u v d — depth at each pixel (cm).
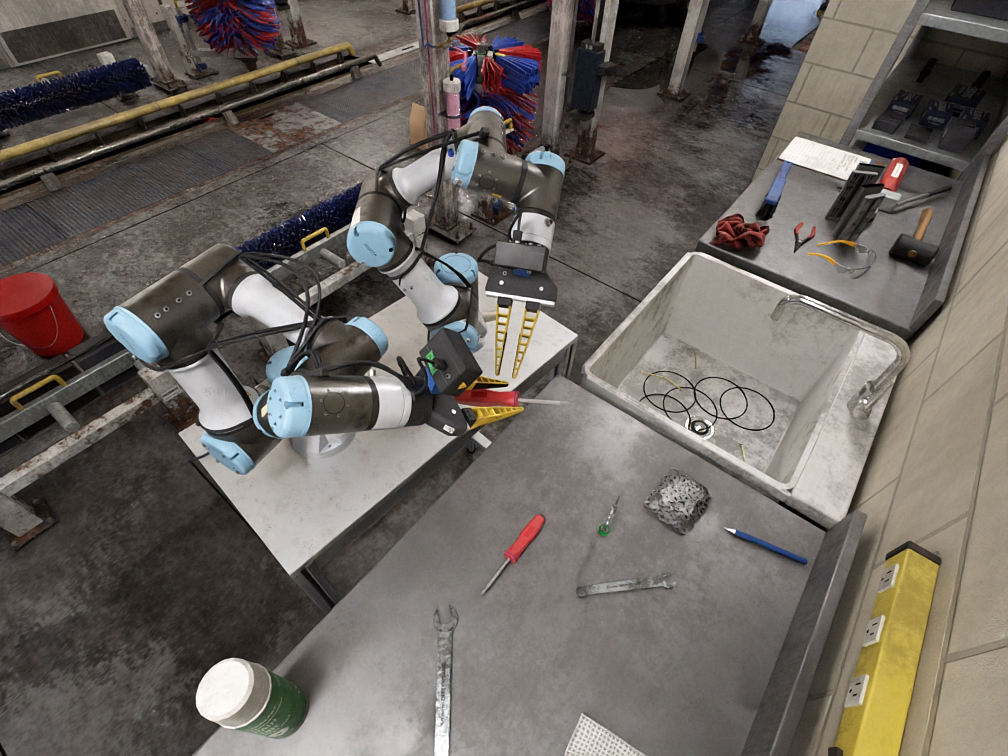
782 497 100.2
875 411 113.0
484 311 123.0
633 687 75.3
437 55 222.8
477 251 288.2
